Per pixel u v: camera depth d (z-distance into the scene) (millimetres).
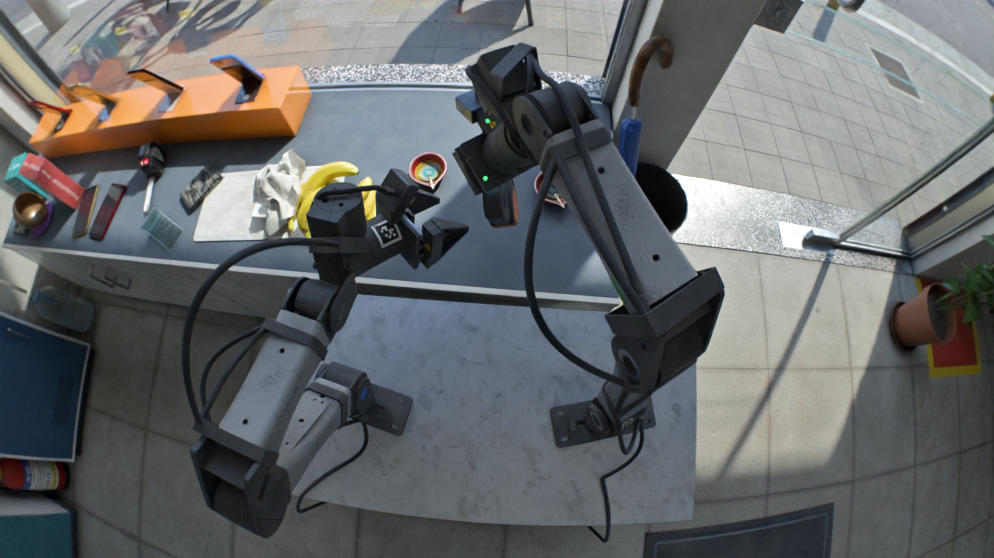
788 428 1246
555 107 372
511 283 814
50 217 843
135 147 929
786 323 1376
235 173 888
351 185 493
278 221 811
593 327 798
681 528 1142
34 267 1073
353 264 528
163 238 833
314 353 450
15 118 789
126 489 1094
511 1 1910
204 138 916
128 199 870
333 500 677
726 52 669
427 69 1039
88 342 1273
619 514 681
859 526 1100
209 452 357
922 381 1289
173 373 1260
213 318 1335
